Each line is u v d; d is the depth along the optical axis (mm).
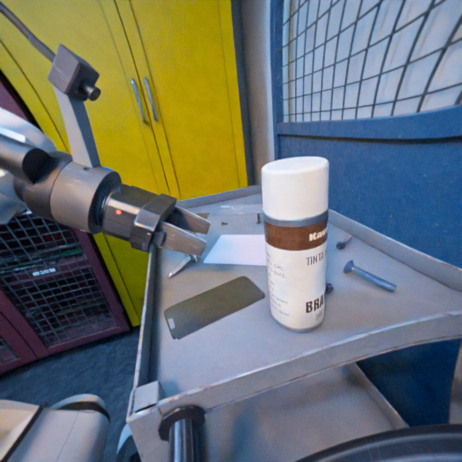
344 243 440
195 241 294
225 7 951
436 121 430
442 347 536
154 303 378
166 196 352
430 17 522
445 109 421
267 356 270
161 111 1030
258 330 303
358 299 327
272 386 241
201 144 1120
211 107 1069
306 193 215
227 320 324
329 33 734
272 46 881
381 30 596
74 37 899
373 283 351
